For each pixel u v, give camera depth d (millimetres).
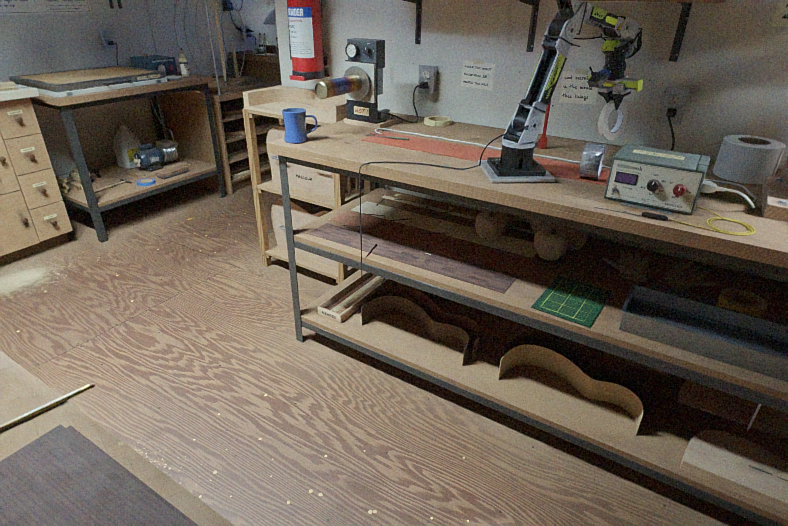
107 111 3531
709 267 1756
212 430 1756
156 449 1681
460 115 2108
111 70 3153
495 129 2000
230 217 3407
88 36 3302
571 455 1676
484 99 2024
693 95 1636
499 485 1571
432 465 1635
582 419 1631
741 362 1274
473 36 1948
